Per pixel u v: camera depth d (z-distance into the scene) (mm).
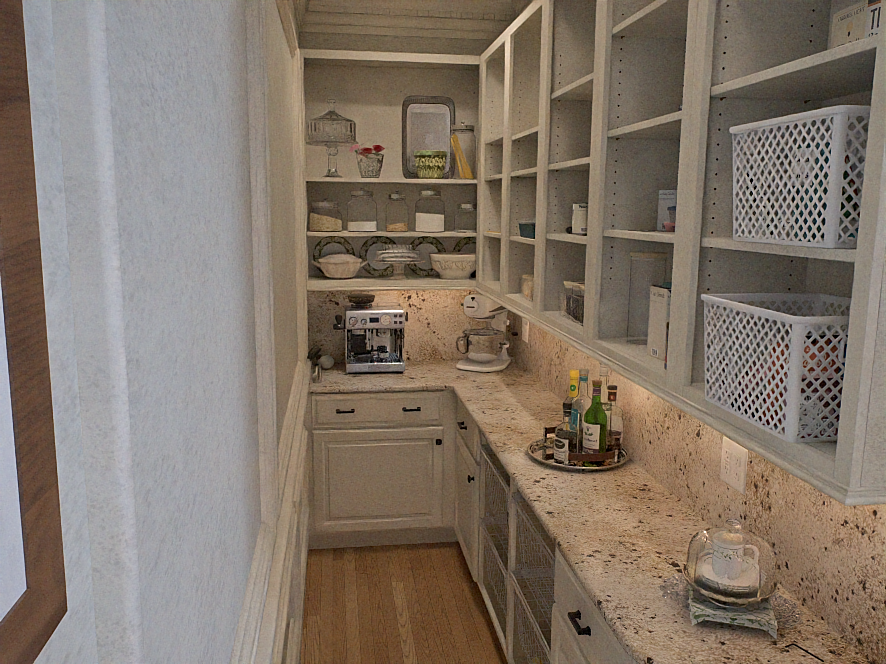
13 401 373
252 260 1620
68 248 496
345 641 3190
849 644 1586
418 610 3441
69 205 492
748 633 1624
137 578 546
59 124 483
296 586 2757
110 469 524
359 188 4286
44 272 455
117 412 520
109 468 524
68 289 496
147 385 700
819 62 1247
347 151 4243
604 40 2161
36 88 447
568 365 3477
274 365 1825
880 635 1498
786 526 1806
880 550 1494
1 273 363
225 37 1251
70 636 491
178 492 831
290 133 3168
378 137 4255
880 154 1079
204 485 995
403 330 4326
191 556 900
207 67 1065
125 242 633
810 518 1714
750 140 1420
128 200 644
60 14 473
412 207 4346
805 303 1734
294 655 2559
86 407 515
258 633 1370
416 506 3991
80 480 514
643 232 1999
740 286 1710
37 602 392
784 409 1291
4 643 354
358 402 3852
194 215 950
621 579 1856
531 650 2594
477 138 4335
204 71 1039
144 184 700
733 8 1603
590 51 2783
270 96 2157
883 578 1487
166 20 803
